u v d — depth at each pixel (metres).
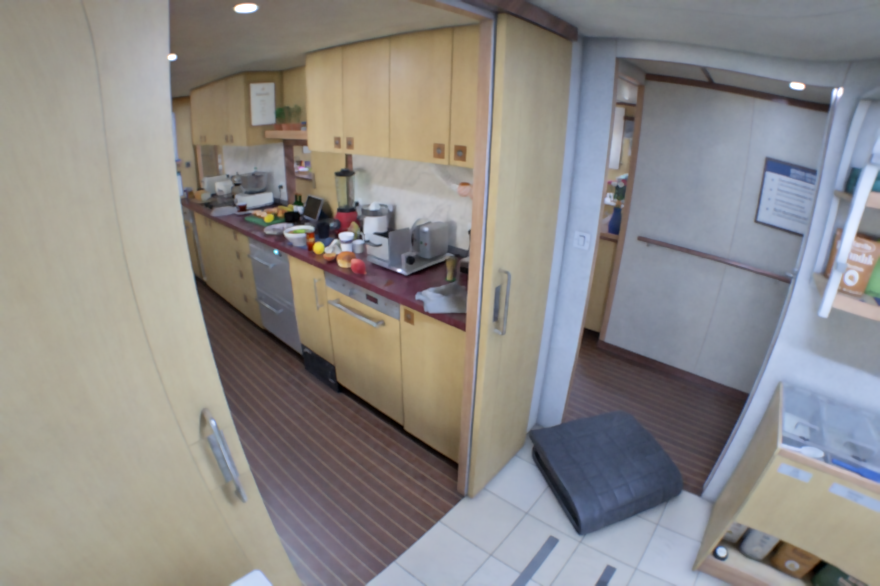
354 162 2.697
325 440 2.187
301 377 2.705
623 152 6.193
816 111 1.702
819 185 1.128
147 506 0.619
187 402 0.666
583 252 1.873
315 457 2.063
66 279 0.449
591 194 1.761
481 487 1.904
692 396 2.586
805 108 1.736
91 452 0.518
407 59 1.734
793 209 1.969
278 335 2.928
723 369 2.561
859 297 0.985
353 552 1.562
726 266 2.378
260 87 2.862
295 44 1.838
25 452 0.440
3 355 0.401
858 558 0.952
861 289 0.976
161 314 0.594
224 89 2.993
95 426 0.521
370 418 2.380
